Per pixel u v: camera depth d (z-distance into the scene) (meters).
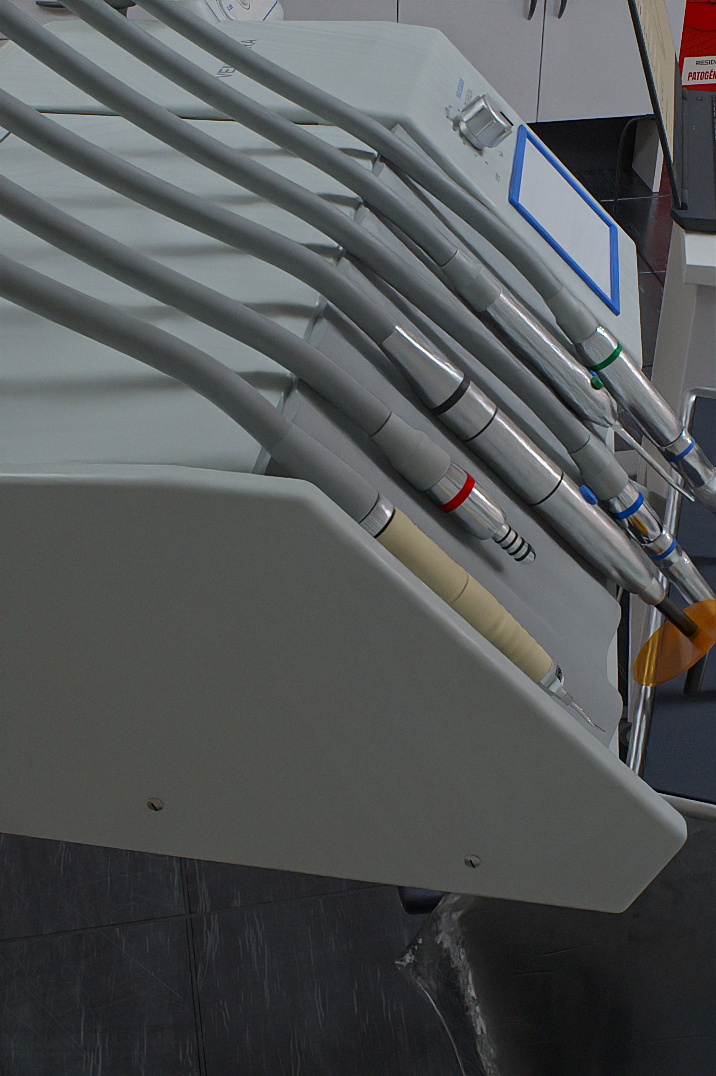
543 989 1.071
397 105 0.752
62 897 1.781
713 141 1.669
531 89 3.268
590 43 3.223
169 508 0.429
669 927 1.095
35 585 0.456
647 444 2.056
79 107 0.764
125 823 0.520
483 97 0.785
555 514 0.602
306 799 0.498
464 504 0.535
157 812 0.514
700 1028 1.023
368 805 0.495
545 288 0.740
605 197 3.490
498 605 0.497
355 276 0.589
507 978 1.088
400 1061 1.592
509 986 1.083
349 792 0.492
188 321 0.556
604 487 0.662
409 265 0.620
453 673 0.452
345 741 0.478
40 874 1.810
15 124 0.535
